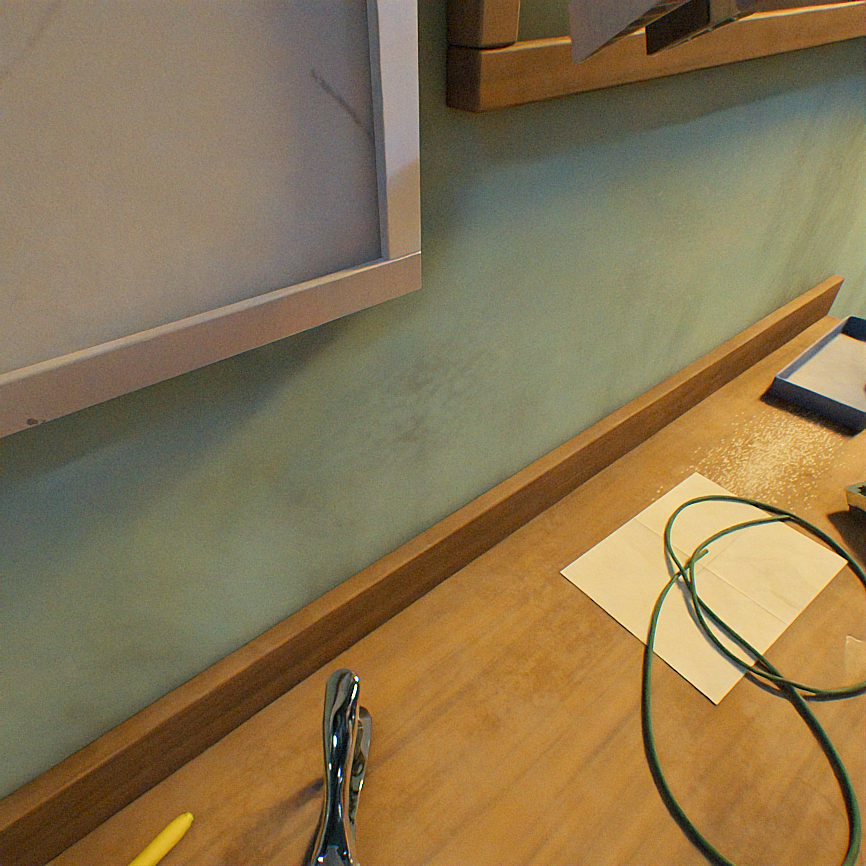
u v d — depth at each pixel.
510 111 0.277
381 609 0.394
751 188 0.477
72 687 0.274
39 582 0.238
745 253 0.532
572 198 0.337
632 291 0.434
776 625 0.404
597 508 0.491
